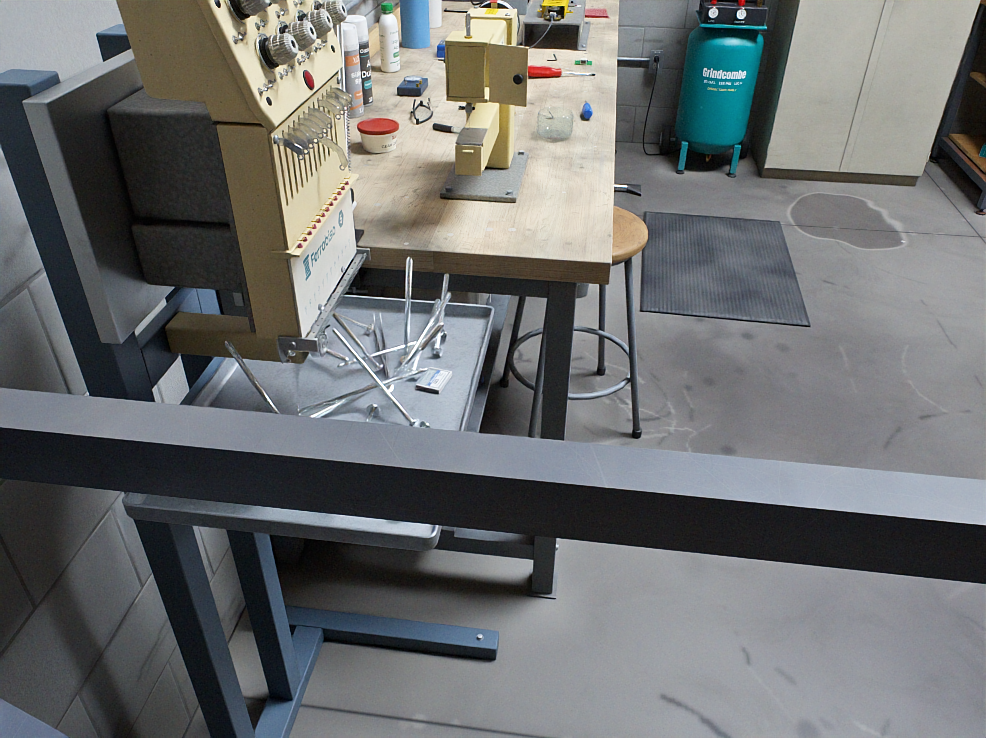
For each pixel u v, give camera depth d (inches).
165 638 58.75
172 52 27.07
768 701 65.84
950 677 67.76
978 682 67.38
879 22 140.27
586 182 63.57
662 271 126.51
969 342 110.69
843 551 11.86
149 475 13.02
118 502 51.09
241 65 26.69
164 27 26.62
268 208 29.89
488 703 65.55
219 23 25.98
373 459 12.27
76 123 29.80
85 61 44.07
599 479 11.93
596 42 102.05
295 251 30.95
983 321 115.29
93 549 48.79
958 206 148.97
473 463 12.21
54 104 28.51
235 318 39.77
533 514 12.32
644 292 120.96
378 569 77.05
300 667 66.42
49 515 44.27
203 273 34.49
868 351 108.70
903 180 156.50
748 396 100.18
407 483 12.31
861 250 133.78
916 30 140.19
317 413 39.37
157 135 31.58
